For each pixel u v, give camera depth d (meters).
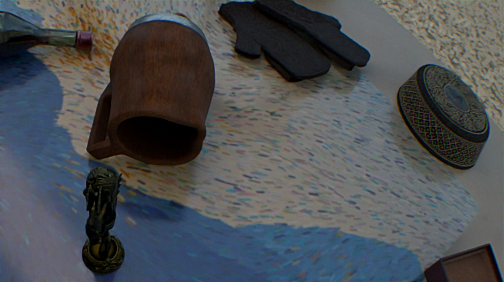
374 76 0.681
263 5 0.669
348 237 0.573
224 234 0.577
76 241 0.578
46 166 0.616
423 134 0.614
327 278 0.554
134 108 0.505
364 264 0.560
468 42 1.991
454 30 2.021
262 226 0.580
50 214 0.591
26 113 0.648
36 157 0.621
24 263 0.570
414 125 0.624
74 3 0.736
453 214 0.584
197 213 0.587
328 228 0.578
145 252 0.571
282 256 0.566
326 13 0.740
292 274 0.557
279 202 0.591
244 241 0.573
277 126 0.634
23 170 0.615
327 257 0.564
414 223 0.579
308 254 0.566
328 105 0.650
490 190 0.604
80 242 0.577
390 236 0.573
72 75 0.672
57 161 0.618
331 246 0.569
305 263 0.562
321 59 0.653
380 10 0.759
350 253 0.565
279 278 0.556
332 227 0.578
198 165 0.612
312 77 0.642
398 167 0.612
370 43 0.714
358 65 0.641
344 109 0.648
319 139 0.627
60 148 0.625
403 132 0.636
